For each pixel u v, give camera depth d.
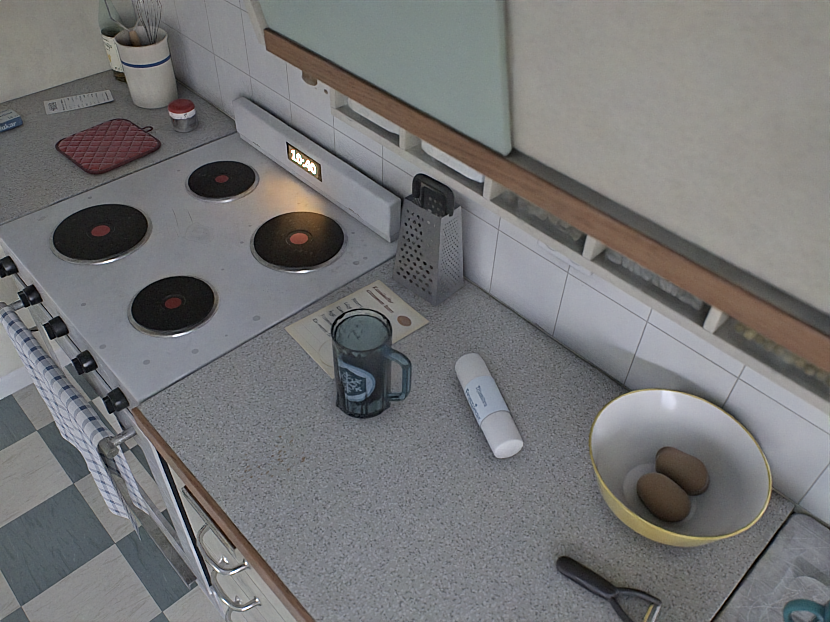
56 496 1.993
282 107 1.557
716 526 0.962
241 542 0.953
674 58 0.488
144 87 1.731
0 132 1.670
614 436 1.048
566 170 0.657
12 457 2.079
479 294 1.322
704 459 1.038
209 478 1.023
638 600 0.914
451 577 0.928
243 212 1.480
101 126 1.687
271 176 1.579
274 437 1.077
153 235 1.417
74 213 1.447
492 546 0.961
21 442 2.118
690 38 0.469
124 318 1.248
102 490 1.439
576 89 0.578
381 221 1.393
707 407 1.025
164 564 1.860
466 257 1.323
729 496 0.991
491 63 0.614
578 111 0.593
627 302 1.079
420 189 1.225
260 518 0.980
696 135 0.518
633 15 0.490
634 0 0.482
